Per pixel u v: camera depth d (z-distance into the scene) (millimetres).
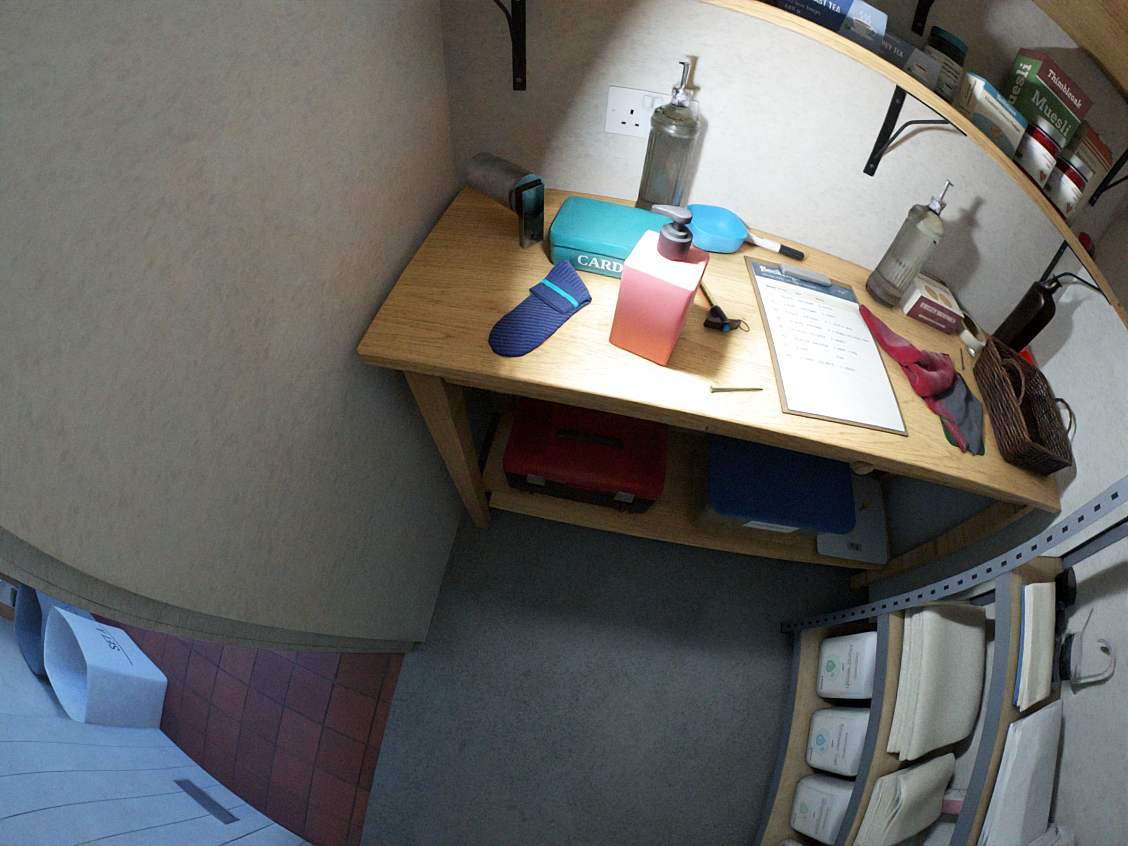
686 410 453
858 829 402
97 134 89
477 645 1097
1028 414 469
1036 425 456
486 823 829
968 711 400
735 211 644
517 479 1051
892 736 505
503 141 625
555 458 975
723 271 581
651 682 1045
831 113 416
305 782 836
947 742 400
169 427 250
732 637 1101
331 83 301
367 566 676
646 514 1094
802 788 719
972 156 310
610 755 941
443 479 1043
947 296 532
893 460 427
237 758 830
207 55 140
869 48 196
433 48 447
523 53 470
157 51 91
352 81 330
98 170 108
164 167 169
